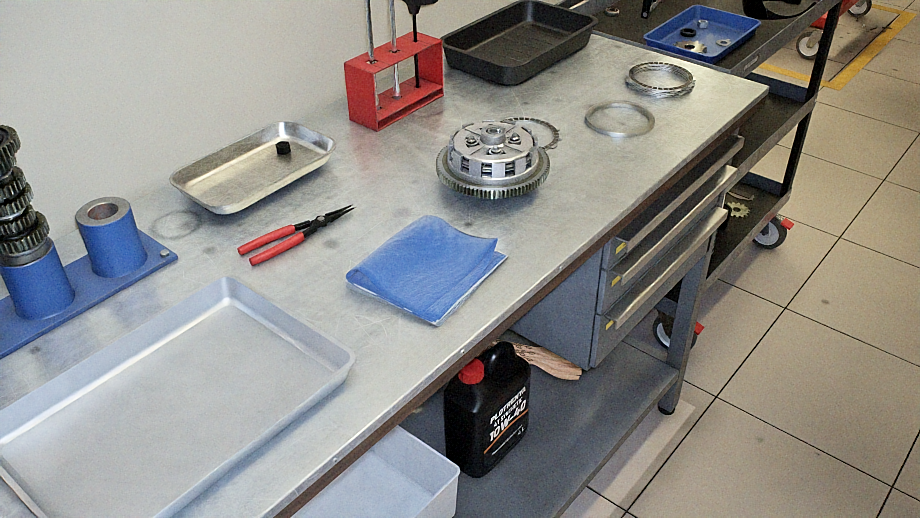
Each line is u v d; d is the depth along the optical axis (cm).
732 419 206.4
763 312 238.3
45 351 99.7
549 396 190.6
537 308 150.8
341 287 108.9
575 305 143.6
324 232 118.7
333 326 102.8
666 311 213.7
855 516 183.4
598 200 124.5
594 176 129.9
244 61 133.9
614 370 197.0
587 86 155.1
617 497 188.4
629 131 139.6
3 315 103.8
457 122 144.4
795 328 232.6
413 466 168.8
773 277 250.8
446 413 166.1
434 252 111.1
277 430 88.1
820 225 272.1
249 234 118.5
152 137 126.0
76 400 93.2
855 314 237.0
